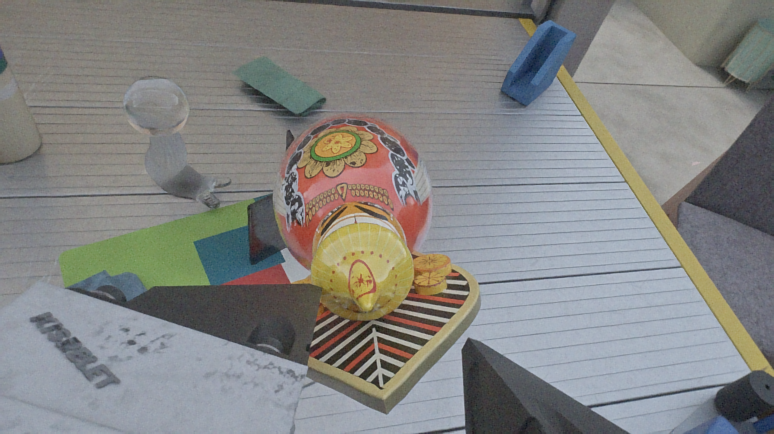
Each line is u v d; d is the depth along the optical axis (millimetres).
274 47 813
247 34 822
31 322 67
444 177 689
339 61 821
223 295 104
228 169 627
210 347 75
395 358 134
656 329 591
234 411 66
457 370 511
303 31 858
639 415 516
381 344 142
